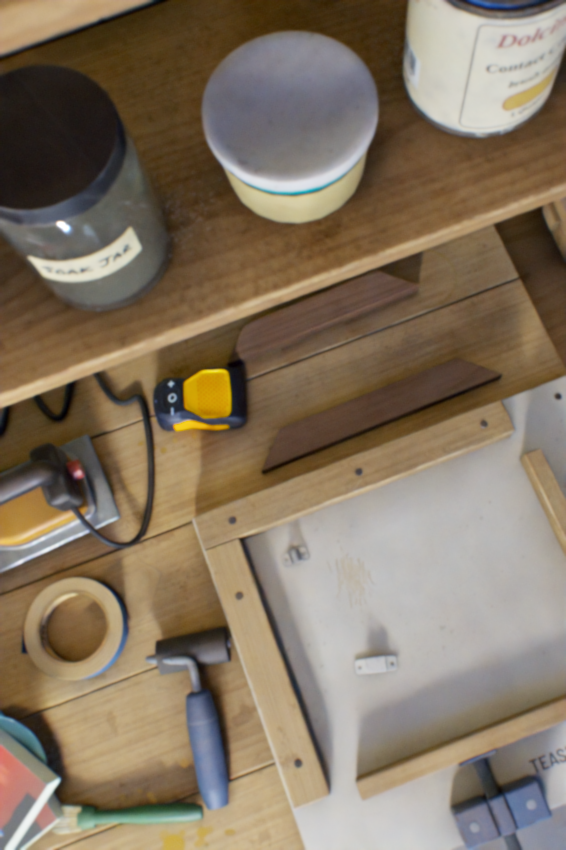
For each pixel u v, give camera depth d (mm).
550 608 905
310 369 1015
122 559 968
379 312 1029
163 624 945
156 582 958
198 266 587
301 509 922
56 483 890
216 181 604
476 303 1024
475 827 816
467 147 598
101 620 951
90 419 1017
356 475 928
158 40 641
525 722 848
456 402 992
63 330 581
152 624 946
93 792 903
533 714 850
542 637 898
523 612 906
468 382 978
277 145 530
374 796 840
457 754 844
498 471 949
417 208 588
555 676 886
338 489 925
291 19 638
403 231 584
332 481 928
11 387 572
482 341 1010
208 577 956
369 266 591
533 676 888
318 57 546
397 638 907
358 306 1013
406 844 853
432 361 1008
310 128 532
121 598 956
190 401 973
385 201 591
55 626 953
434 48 536
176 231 596
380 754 877
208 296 581
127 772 906
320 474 931
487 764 868
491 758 869
